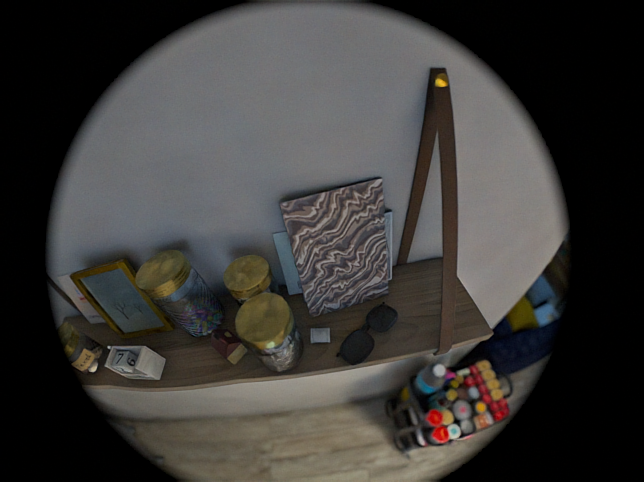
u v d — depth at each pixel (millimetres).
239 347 379
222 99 246
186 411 1422
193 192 326
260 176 321
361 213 358
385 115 278
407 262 499
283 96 252
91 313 467
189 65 215
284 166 315
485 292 652
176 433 1493
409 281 460
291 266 437
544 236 494
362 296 433
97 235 354
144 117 244
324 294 413
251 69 228
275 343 288
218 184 322
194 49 204
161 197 324
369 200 351
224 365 389
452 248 303
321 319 428
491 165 342
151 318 431
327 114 272
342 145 302
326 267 389
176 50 200
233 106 253
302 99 257
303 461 1320
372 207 357
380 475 1202
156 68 209
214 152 289
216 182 320
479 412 798
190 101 242
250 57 219
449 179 275
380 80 248
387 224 396
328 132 288
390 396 1529
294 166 316
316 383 1123
